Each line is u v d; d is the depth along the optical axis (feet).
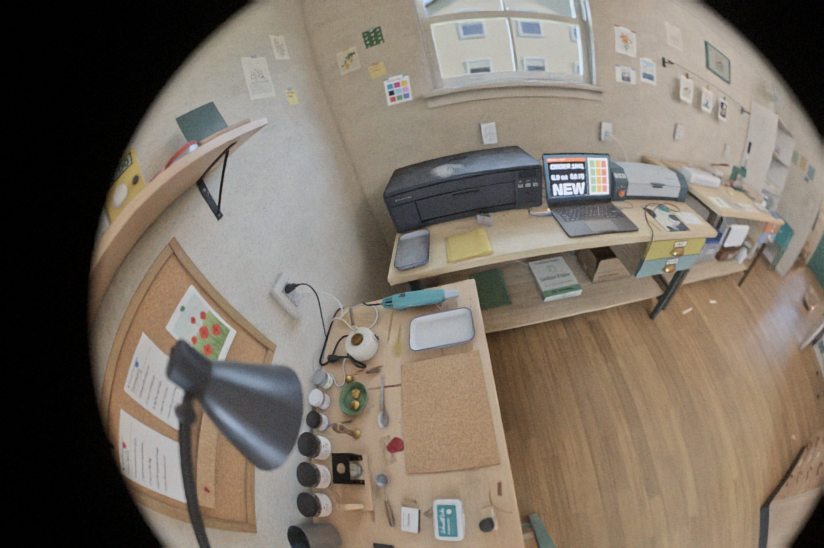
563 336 4.582
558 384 4.025
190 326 0.673
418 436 1.527
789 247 3.227
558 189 2.691
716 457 2.370
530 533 2.172
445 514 1.138
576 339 4.495
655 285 4.124
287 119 1.447
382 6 1.008
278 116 1.285
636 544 1.996
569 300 4.222
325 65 1.638
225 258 1.015
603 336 4.428
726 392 3.013
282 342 1.588
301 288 1.955
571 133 3.258
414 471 1.375
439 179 2.439
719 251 4.108
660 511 2.227
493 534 1.073
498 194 2.691
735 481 1.846
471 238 2.607
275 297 1.545
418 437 1.522
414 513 1.162
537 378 4.161
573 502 2.774
